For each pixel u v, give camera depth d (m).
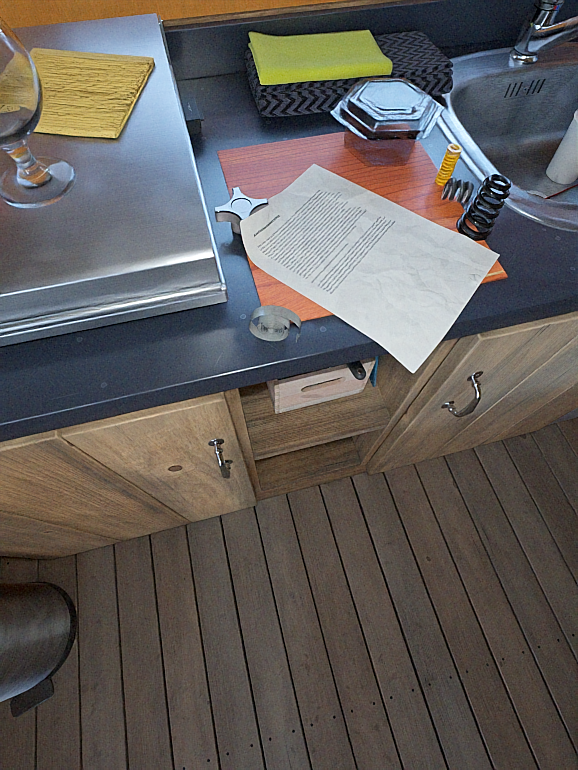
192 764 0.994
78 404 0.419
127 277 0.380
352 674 1.080
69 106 0.466
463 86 0.699
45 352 0.446
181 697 1.053
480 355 0.569
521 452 1.366
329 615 1.142
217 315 0.472
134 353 0.447
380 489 1.303
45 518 0.724
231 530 1.240
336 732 1.025
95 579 1.175
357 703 1.052
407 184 0.575
